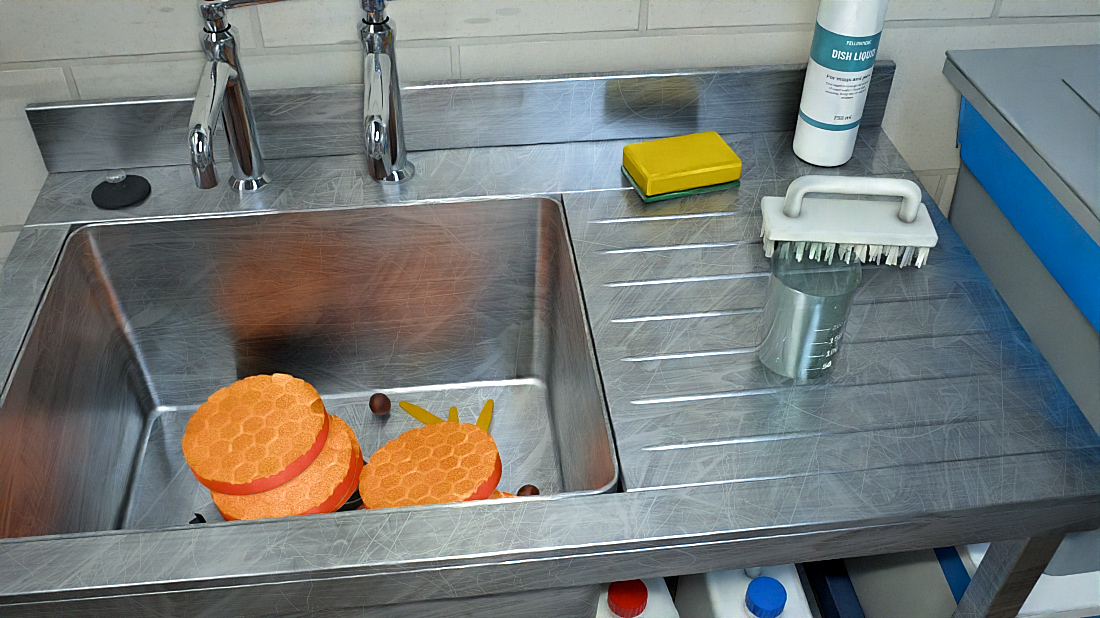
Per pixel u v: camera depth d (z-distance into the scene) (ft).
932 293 2.960
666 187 3.276
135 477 3.471
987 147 3.222
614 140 3.605
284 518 2.314
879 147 3.590
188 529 2.294
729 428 2.541
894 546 2.425
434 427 3.531
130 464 3.462
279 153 3.475
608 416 2.597
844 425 2.551
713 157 3.328
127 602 2.208
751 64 3.524
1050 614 3.310
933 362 2.732
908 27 3.495
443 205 3.308
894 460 2.462
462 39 3.331
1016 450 2.488
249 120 3.194
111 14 3.123
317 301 3.500
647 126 3.582
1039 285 3.093
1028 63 3.313
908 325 2.849
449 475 3.266
